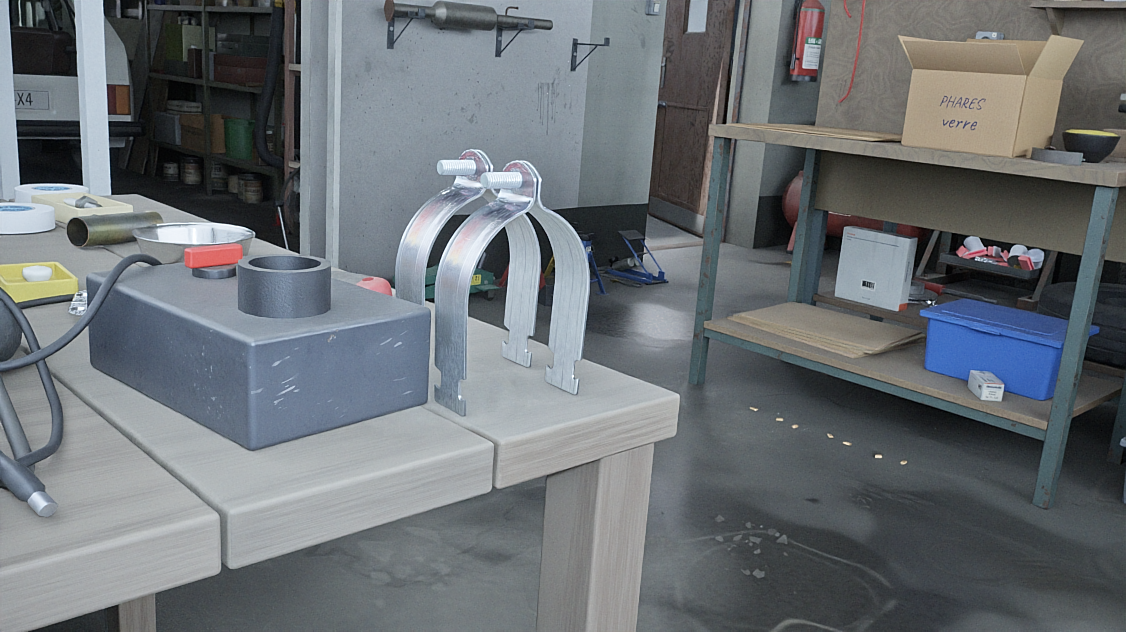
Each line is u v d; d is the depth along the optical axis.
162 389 0.555
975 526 2.392
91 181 1.461
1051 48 2.454
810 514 2.392
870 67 3.348
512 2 4.388
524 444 0.558
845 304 3.617
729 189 6.089
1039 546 2.310
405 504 0.509
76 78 5.852
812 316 3.290
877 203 3.413
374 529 2.159
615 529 0.640
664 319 4.164
